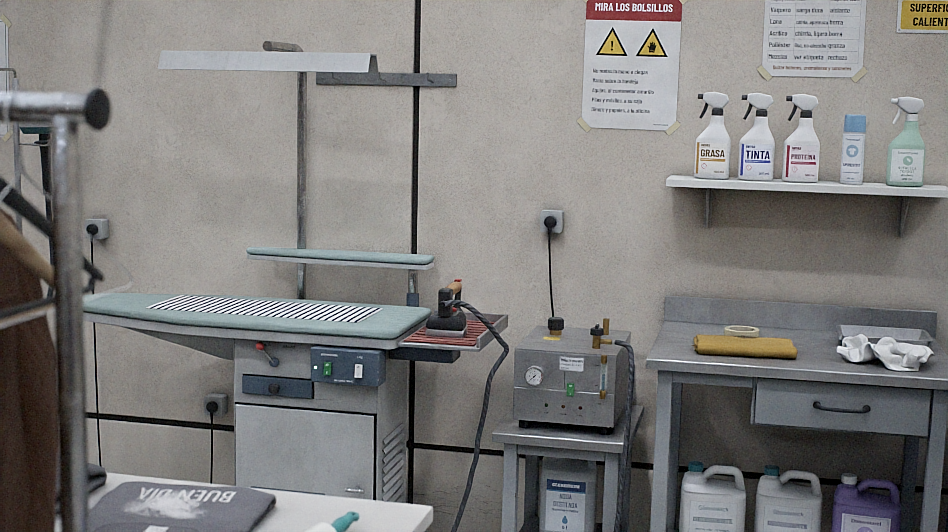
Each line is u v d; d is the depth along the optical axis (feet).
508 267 13.295
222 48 13.714
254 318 12.155
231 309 12.566
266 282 13.966
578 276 13.132
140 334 14.421
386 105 13.367
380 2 13.230
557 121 12.964
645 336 13.053
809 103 11.971
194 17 13.741
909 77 12.103
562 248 13.132
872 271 12.431
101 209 14.322
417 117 13.346
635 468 13.272
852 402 10.746
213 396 14.159
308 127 13.605
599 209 12.986
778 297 12.681
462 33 13.071
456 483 13.762
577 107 12.896
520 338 13.370
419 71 13.273
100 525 6.355
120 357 14.522
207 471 14.458
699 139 12.235
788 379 10.852
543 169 13.066
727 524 11.842
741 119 12.529
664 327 12.514
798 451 12.843
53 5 14.119
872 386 10.688
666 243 12.871
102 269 14.423
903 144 11.767
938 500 10.693
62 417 3.660
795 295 12.638
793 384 10.843
